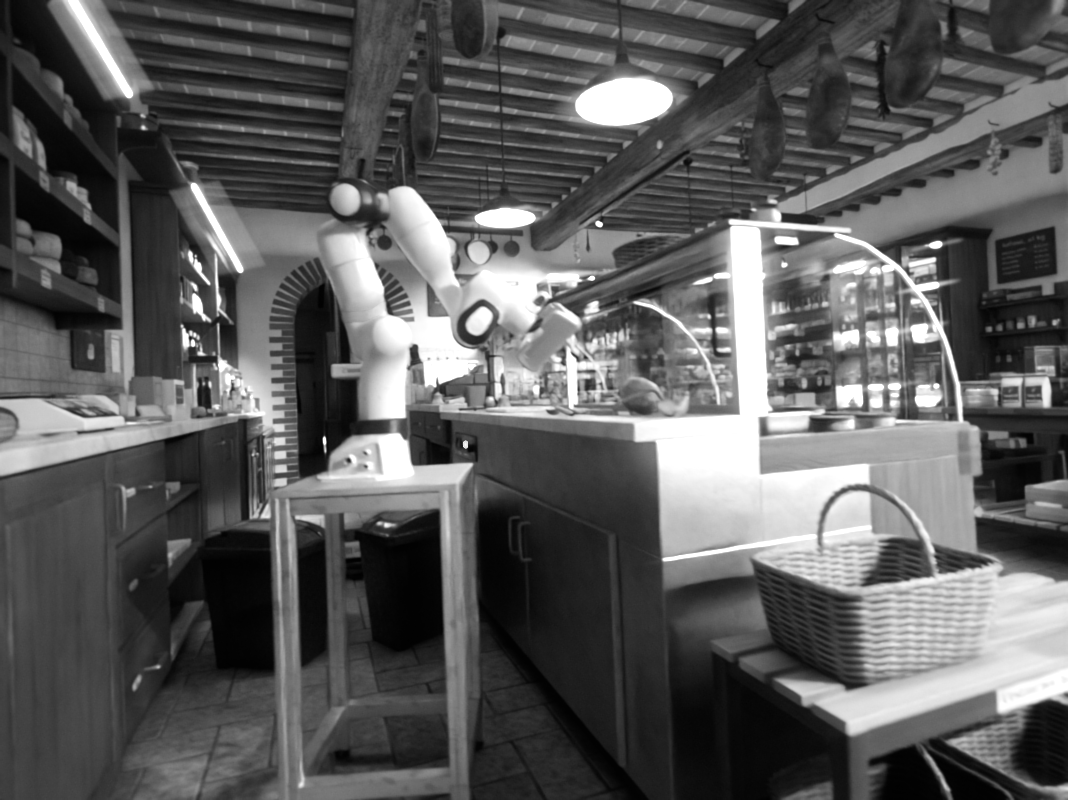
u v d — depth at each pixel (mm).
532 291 7966
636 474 1306
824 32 3245
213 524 2869
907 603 951
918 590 957
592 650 1495
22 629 1010
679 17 3706
